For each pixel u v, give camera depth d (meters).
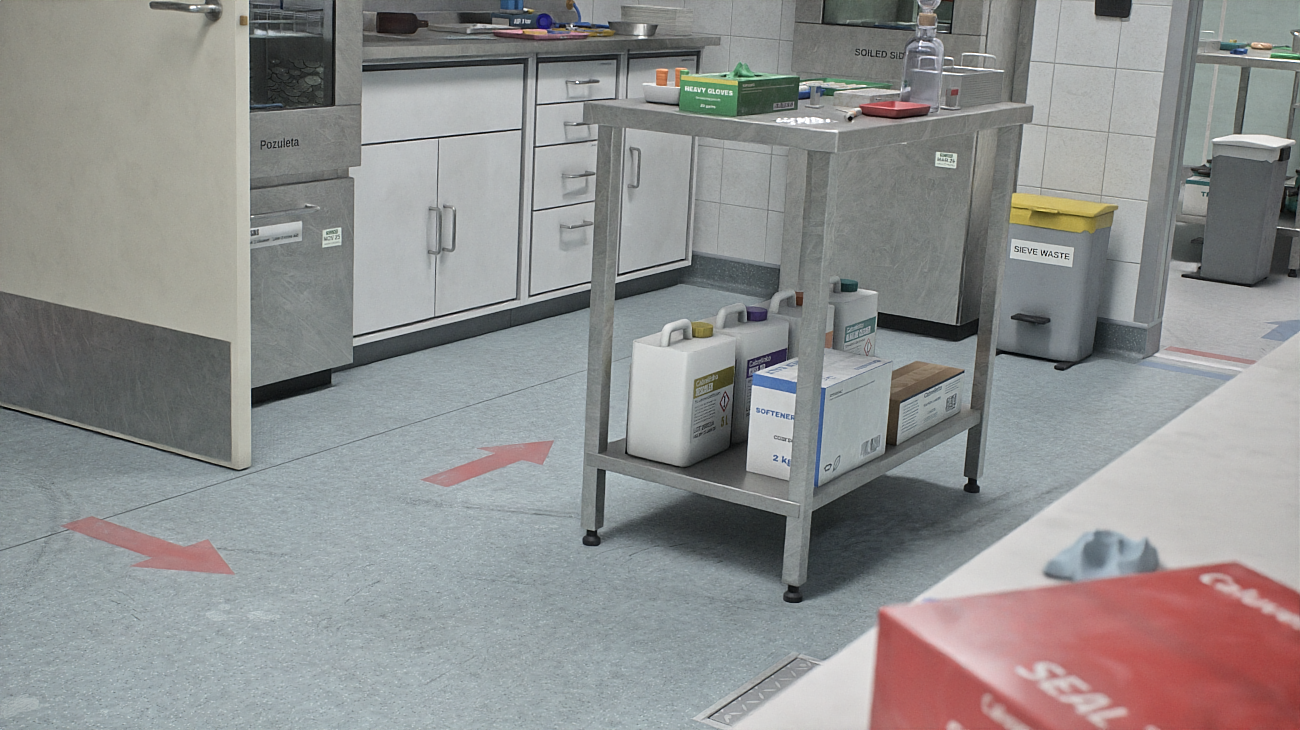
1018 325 5.279
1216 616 0.621
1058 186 5.430
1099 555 0.849
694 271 6.242
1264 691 0.558
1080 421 4.591
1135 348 5.382
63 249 3.954
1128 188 5.307
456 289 5.005
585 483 3.421
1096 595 0.635
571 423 4.313
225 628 2.949
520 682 2.797
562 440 4.163
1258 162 6.588
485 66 4.937
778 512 3.178
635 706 2.732
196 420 3.824
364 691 2.734
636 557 3.395
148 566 3.210
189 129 3.672
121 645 2.857
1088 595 0.635
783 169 5.967
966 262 5.381
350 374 4.673
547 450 4.072
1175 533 0.928
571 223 5.445
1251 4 9.528
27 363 4.094
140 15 3.686
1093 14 5.272
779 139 3.016
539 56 5.130
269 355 4.266
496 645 2.938
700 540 3.512
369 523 3.508
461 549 3.388
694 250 6.229
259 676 2.768
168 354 3.832
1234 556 0.896
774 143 3.023
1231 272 6.728
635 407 3.359
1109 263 5.382
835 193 3.030
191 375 3.806
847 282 3.945
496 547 3.409
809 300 3.064
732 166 6.078
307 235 4.306
